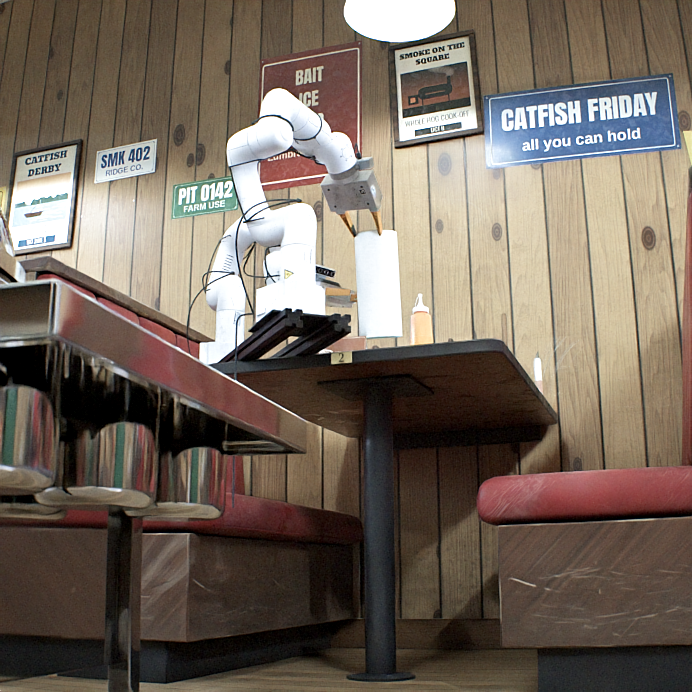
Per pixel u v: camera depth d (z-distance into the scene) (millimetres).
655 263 2990
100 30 4045
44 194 3919
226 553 2223
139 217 3726
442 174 3317
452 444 3049
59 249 3833
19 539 865
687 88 3080
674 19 3149
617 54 3193
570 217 3122
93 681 2038
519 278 3136
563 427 2976
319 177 3483
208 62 3789
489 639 2895
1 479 616
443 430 3059
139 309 2775
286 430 1002
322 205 3453
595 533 1765
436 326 3198
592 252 3070
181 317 3551
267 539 2467
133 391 805
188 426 958
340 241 3394
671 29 3145
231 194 3598
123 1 4040
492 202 3230
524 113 3261
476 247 3213
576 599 1749
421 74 3427
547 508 1814
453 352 2002
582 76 3220
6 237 978
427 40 3442
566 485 1812
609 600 1727
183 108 3777
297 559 2643
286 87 3626
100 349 604
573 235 3105
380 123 3449
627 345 2964
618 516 1778
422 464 3107
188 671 2125
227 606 2200
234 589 2245
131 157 3809
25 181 3976
